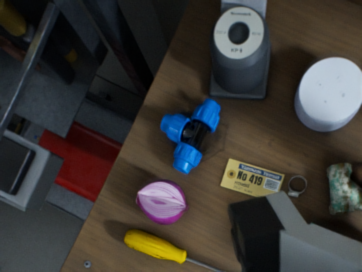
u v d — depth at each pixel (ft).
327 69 1.665
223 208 1.817
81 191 3.696
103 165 3.676
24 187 2.320
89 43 2.187
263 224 0.245
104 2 1.936
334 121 1.656
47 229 4.947
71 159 3.711
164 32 3.018
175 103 1.872
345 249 0.211
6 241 4.991
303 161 1.792
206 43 1.873
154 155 1.867
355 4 1.811
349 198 1.667
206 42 1.873
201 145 1.846
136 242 1.745
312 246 0.218
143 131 1.880
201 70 1.868
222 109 1.846
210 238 1.815
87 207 3.881
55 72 2.120
